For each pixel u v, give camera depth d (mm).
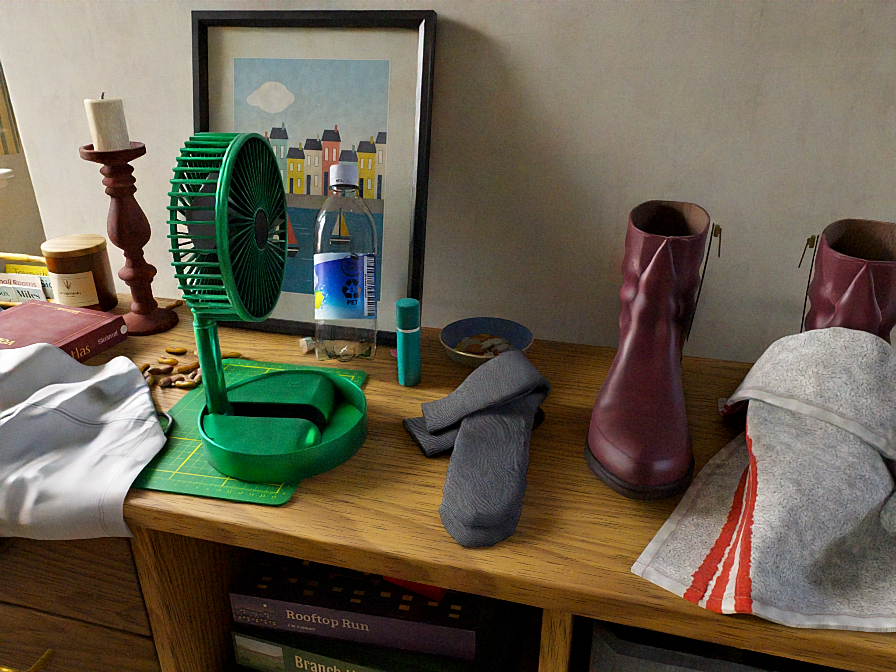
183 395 742
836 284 594
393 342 840
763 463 538
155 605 649
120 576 645
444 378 775
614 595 488
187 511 570
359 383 759
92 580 658
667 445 577
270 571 715
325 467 609
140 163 948
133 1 856
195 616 700
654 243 640
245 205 545
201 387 752
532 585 502
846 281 587
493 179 829
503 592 512
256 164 572
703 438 666
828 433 559
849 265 582
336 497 586
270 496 583
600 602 492
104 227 1008
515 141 804
